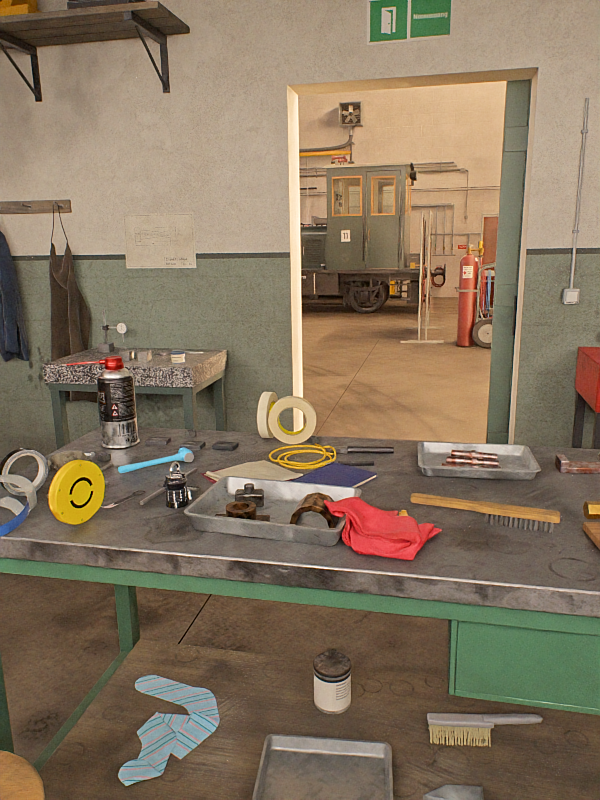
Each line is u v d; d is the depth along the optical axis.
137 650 2.034
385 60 3.147
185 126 3.431
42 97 3.563
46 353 3.938
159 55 3.374
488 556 1.131
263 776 1.531
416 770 1.559
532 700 1.179
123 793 1.510
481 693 1.198
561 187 3.112
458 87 14.899
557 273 3.206
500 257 3.525
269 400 1.783
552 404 3.360
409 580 1.076
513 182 3.423
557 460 1.544
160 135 3.471
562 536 1.201
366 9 3.112
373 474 1.499
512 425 3.523
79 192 3.647
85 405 3.965
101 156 3.570
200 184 3.487
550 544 1.171
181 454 1.626
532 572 1.075
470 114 14.977
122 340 3.807
